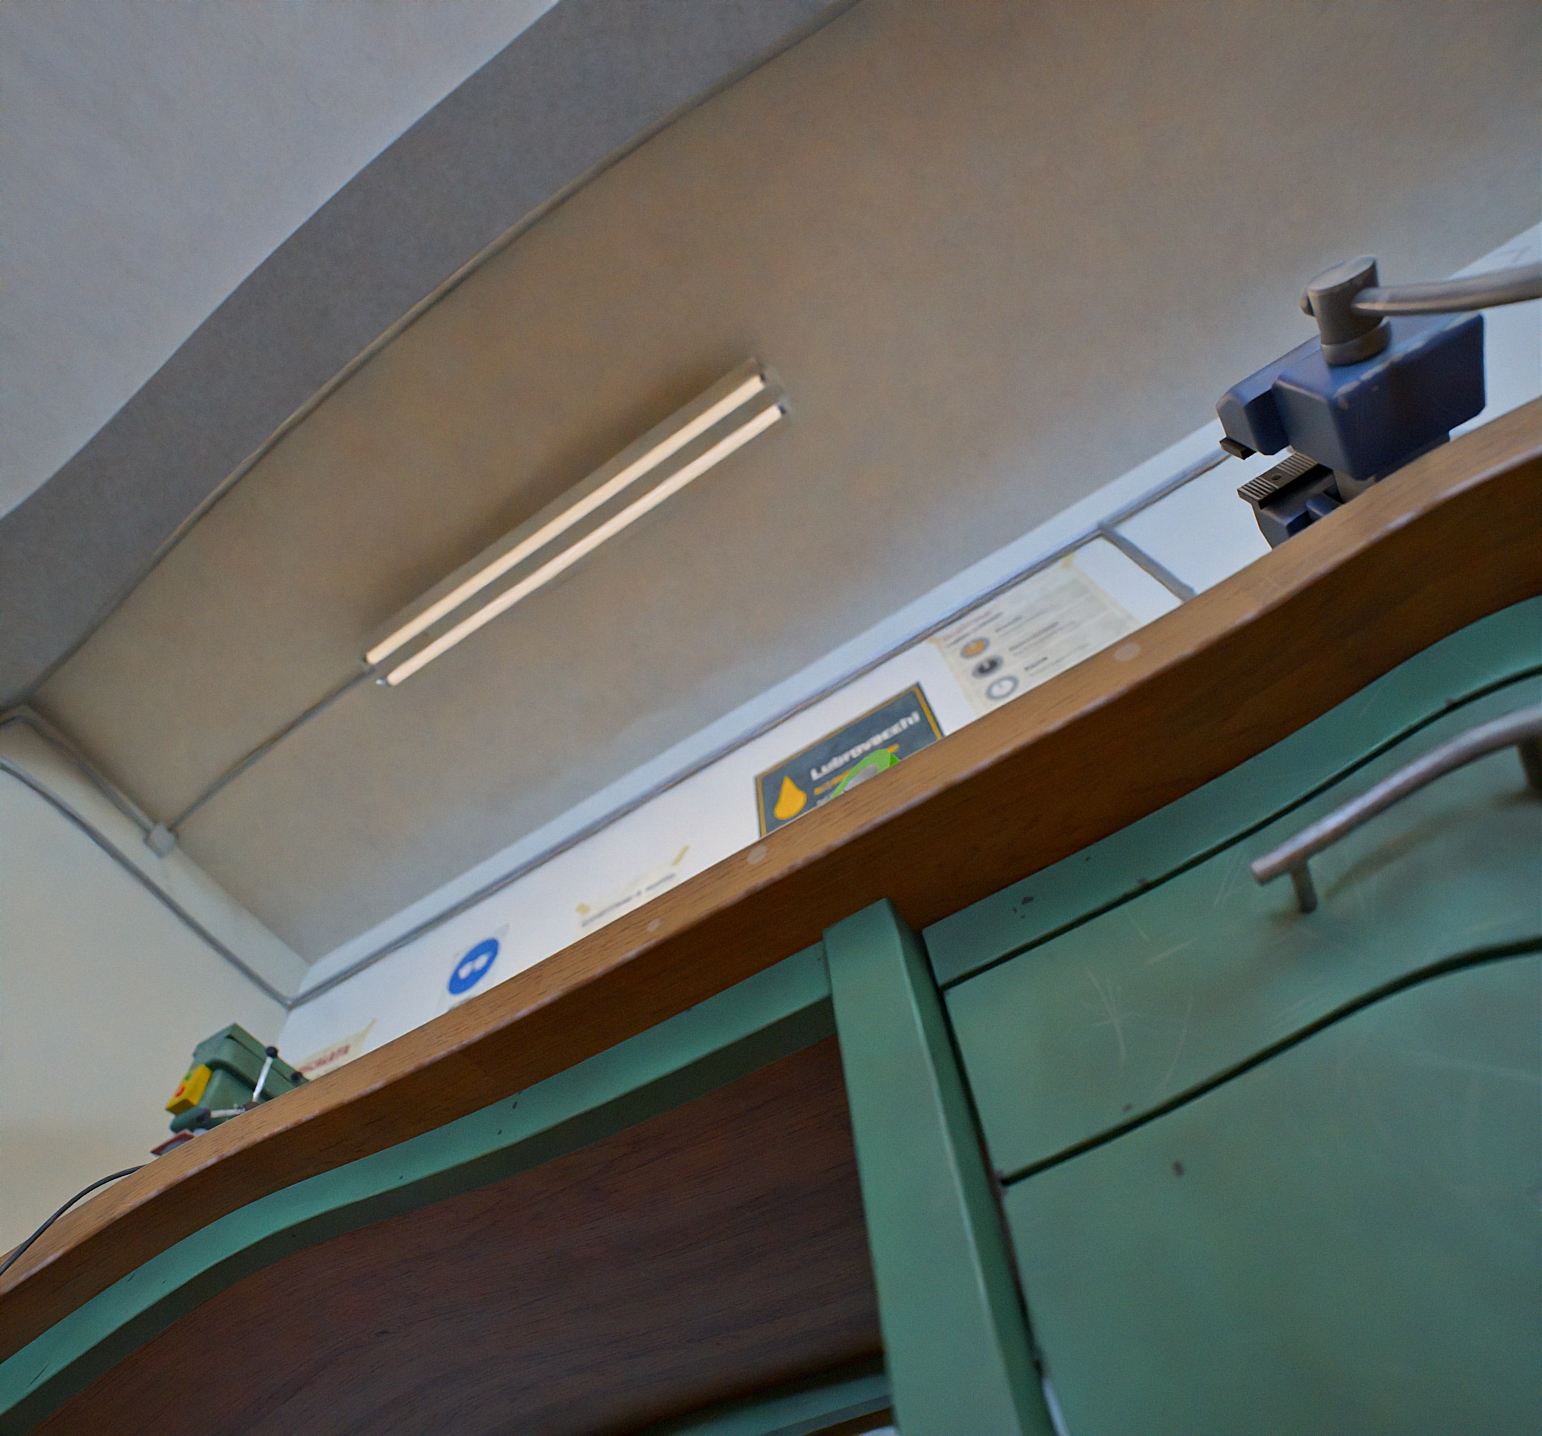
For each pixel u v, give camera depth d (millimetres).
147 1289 613
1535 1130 261
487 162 1482
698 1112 560
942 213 1736
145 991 2105
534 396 1888
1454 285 361
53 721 2228
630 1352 763
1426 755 317
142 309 1729
